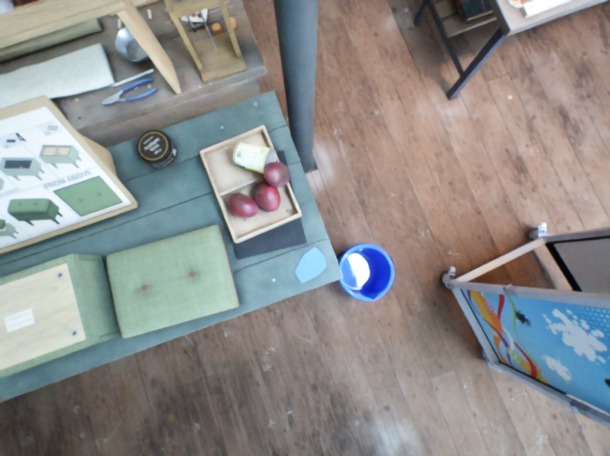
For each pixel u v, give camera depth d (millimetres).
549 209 1666
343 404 1558
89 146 743
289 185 850
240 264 863
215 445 1545
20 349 737
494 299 1234
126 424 1568
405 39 1815
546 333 1027
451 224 1666
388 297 1623
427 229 1666
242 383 1582
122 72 904
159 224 883
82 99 895
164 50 910
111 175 803
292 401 1565
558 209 1665
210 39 894
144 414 1572
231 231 834
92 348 841
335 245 1665
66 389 1597
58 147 723
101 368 1606
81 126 884
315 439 1539
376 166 1718
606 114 1728
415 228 1668
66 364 837
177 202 890
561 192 1677
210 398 1575
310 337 1605
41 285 756
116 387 1592
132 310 780
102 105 892
